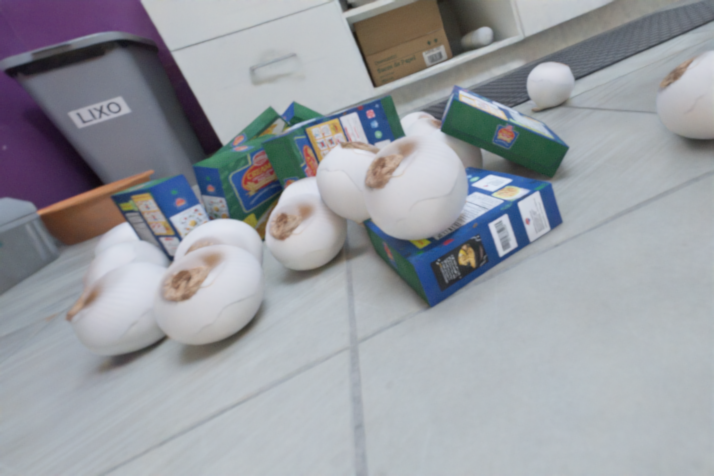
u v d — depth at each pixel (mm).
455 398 206
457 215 288
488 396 200
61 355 445
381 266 368
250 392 270
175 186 472
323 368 264
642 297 226
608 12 1520
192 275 317
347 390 238
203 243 399
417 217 265
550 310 240
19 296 775
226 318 319
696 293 216
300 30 1214
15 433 332
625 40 1100
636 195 329
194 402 283
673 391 173
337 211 378
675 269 237
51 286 762
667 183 331
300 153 532
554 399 187
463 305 272
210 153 1791
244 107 1218
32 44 1584
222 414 260
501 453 173
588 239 294
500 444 177
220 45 1172
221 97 1198
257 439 230
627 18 1544
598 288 243
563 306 239
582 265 268
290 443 219
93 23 1613
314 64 1241
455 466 175
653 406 170
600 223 311
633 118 506
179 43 1149
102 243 610
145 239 535
